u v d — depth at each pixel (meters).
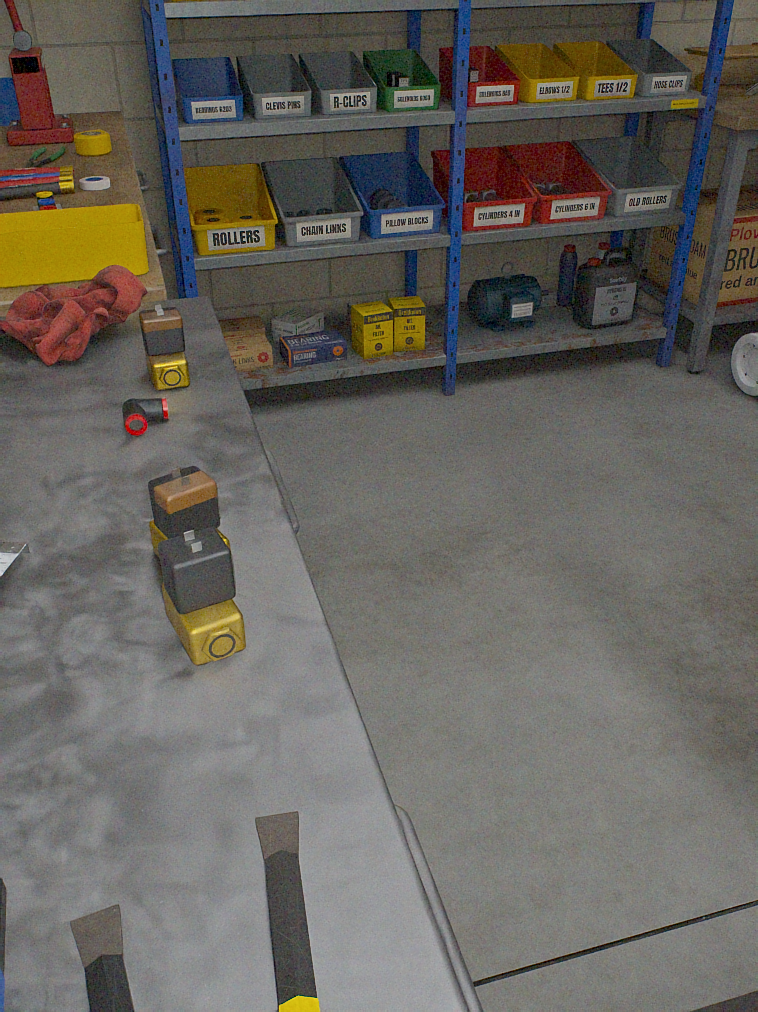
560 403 2.888
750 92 2.598
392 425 2.771
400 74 2.577
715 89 2.650
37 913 0.424
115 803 0.477
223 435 0.823
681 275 2.946
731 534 2.260
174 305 1.108
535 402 2.896
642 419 2.789
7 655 0.575
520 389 2.978
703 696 1.787
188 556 0.545
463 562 2.171
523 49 2.760
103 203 1.525
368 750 0.507
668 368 3.107
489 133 3.002
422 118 2.468
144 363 0.961
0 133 2.061
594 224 2.770
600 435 2.704
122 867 0.445
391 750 1.678
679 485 2.460
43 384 0.919
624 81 2.610
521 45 2.752
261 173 2.688
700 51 2.795
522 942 1.358
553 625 1.973
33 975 0.399
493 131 3.002
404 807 1.569
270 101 2.388
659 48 2.803
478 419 2.800
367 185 2.867
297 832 0.450
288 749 0.507
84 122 2.169
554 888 1.434
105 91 2.634
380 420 2.800
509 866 1.468
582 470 2.532
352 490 2.453
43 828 0.464
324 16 2.688
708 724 1.725
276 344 2.958
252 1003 0.388
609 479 2.490
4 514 0.715
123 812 0.472
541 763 1.648
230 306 3.067
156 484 0.616
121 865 0.446
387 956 0.405
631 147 3.038
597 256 3.166
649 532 2.271
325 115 2.448
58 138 1.951
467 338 2.986
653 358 3.180
